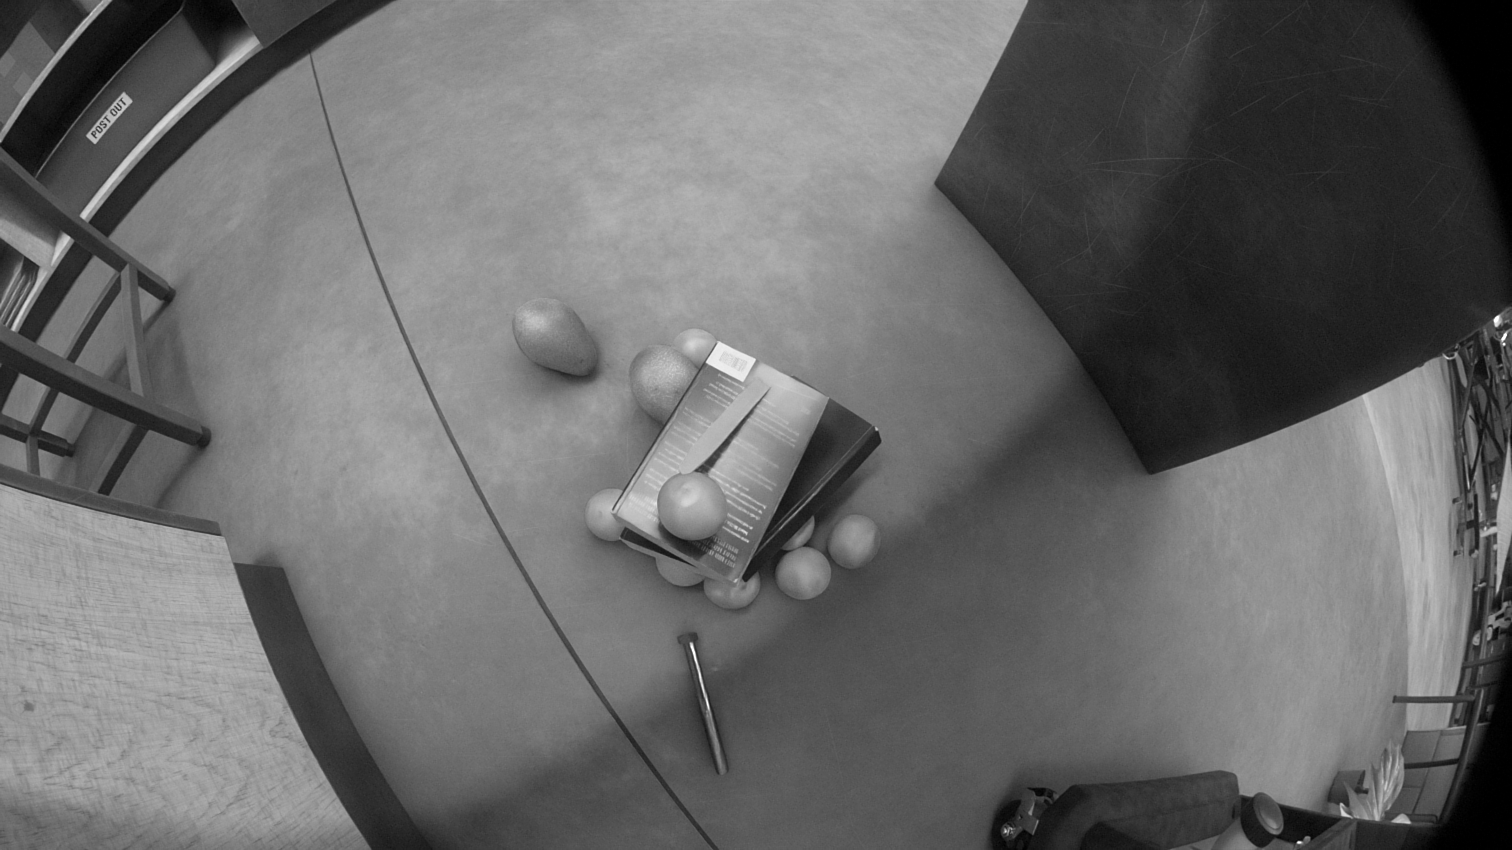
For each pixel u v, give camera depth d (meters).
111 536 0.262
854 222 0.605
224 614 0.370
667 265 0.591
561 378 0.559
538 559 0.512
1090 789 0.339
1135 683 0.455
